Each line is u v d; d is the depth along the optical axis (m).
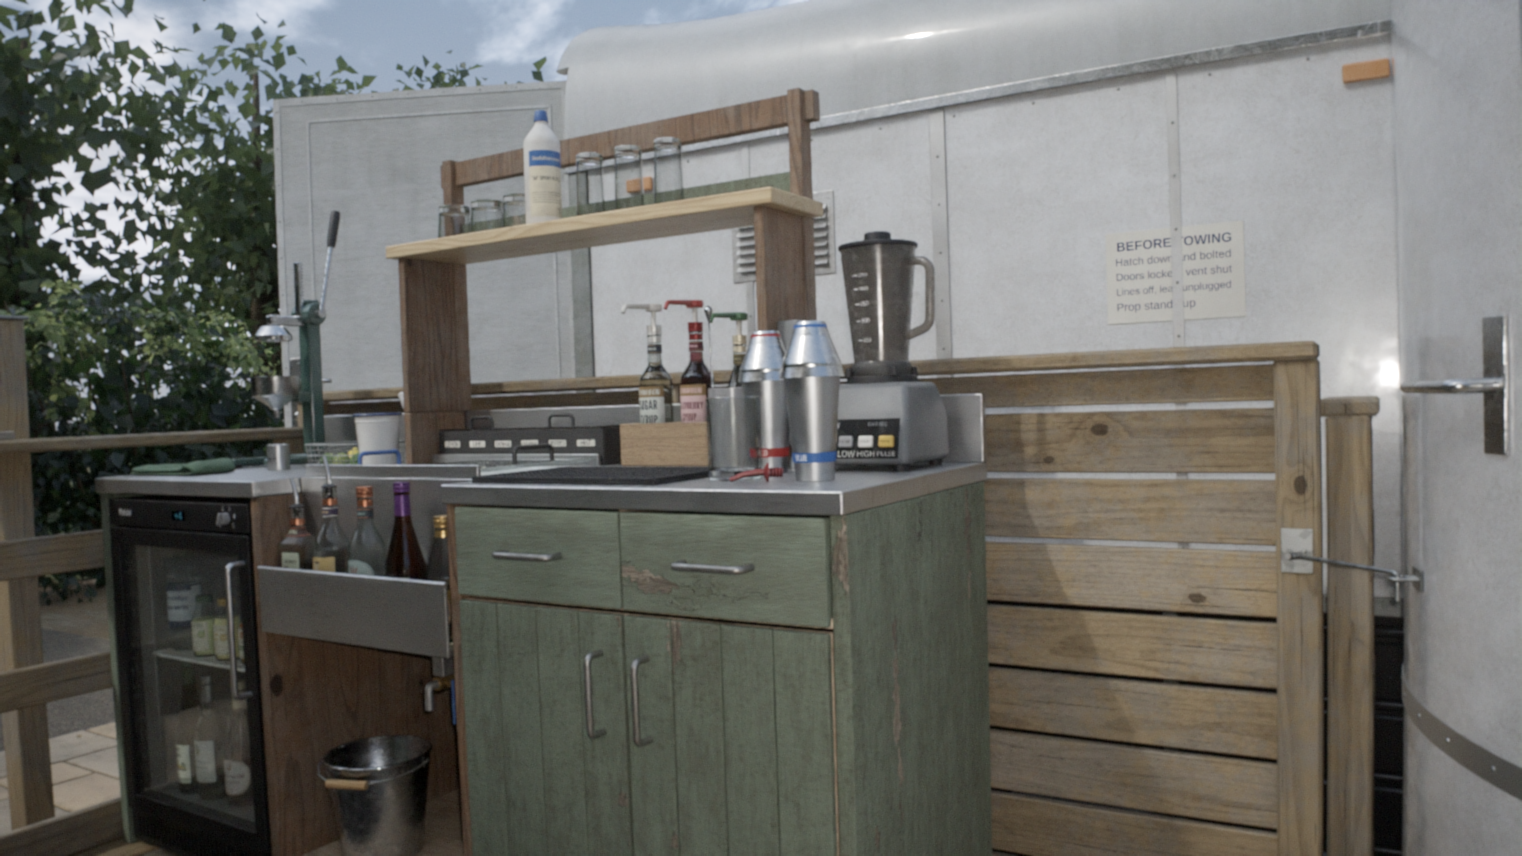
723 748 1.620
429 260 2.597
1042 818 2.079
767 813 1.583
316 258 3.401
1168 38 2.360
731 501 1.589
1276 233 2.279
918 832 1.719
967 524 1.928
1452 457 1.386
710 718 1.628
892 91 2.704
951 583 1.856
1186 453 1.914
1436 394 1.432
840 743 1.527
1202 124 2.345
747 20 3.018
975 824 1.952
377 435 2.527
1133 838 1.990
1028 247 2.559
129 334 9.096
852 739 1.517
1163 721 1.954
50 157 19.660
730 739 1.611
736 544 1.590
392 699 2.493
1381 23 2.140
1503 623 1.273
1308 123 2.236
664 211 2.120
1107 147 2.453
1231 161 2.319
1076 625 2.029
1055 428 2.034
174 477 2.424
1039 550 2.060
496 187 3.355
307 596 2.115
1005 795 2.118
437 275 2.621
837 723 1.528
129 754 2.510
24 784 2.463
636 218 2.156
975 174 2.618
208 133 20.040
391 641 1.992
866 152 2.764
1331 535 1.832
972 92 2.592
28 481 2.488
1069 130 2.496
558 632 1.777
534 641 1.806
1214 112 2.331
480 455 2.511
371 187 3.381
